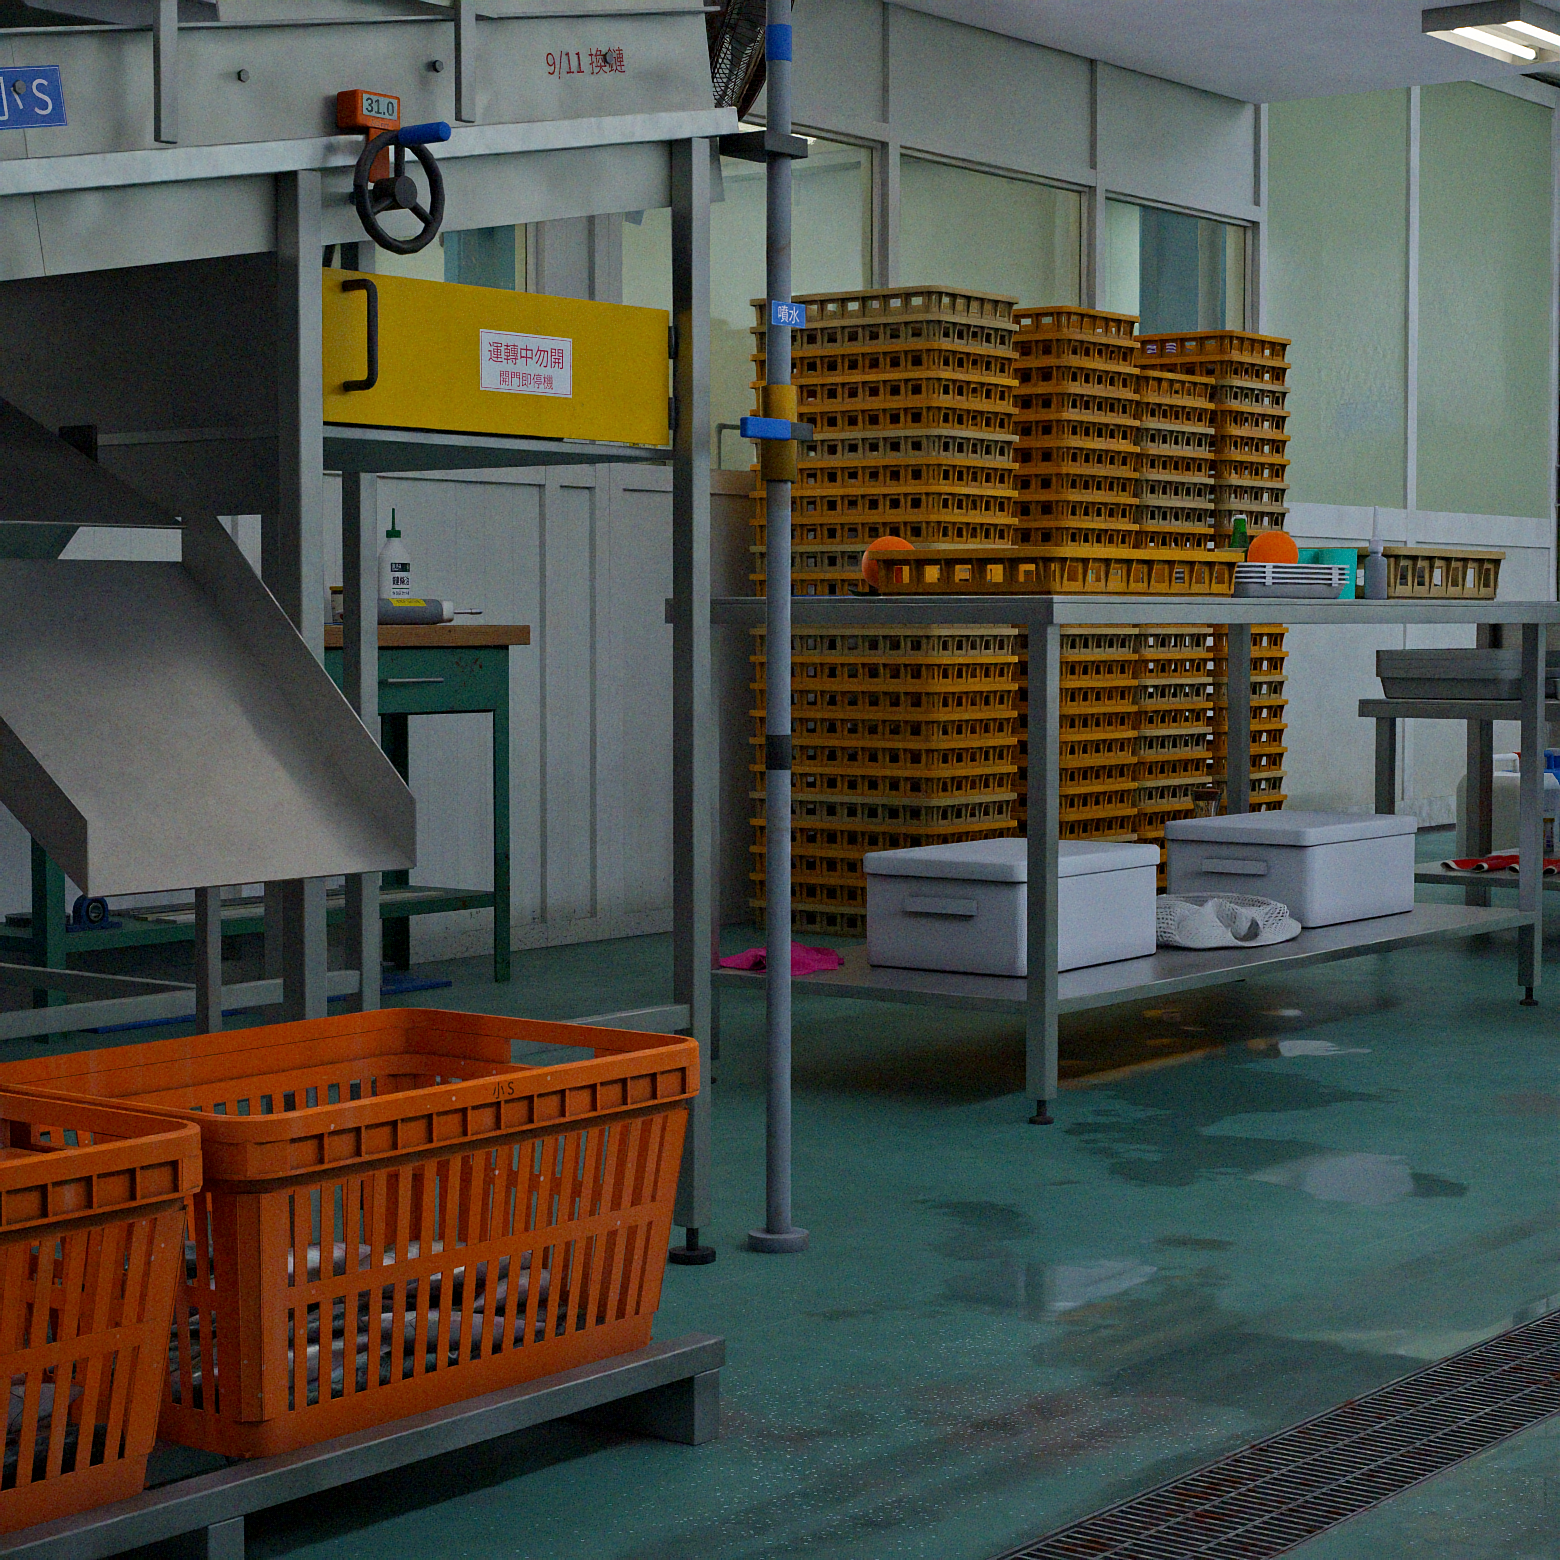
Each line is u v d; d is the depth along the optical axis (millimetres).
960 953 5243
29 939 5834
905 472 7593
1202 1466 2911
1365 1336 3437
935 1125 4875
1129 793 8349
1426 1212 4157
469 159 3491
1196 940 5631
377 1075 3192
